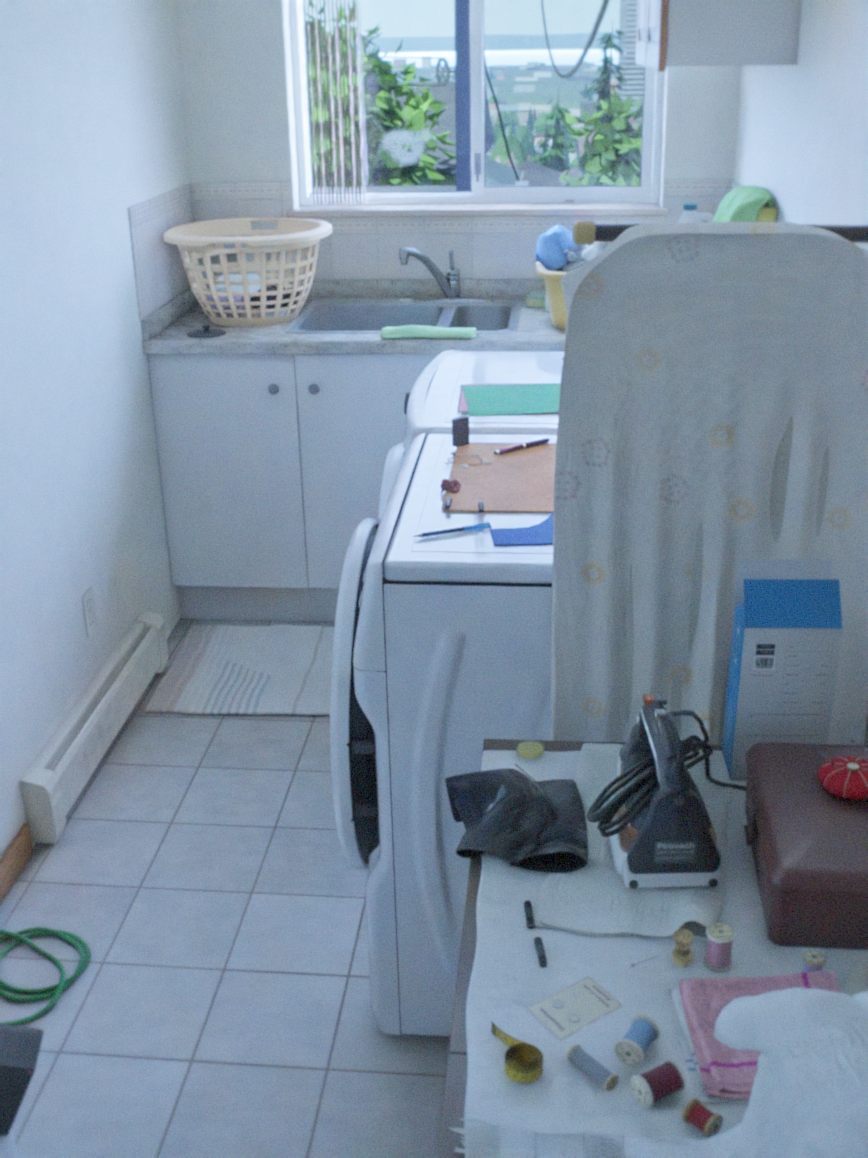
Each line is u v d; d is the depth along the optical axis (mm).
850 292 1687
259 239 3580
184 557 3926
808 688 1692
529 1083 1252
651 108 3946
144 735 3395
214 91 3943
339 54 3847
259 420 3727
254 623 4033
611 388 1761
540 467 2342
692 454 1784
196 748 3329
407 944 2241
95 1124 2163
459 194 4133
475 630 1984
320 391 3676
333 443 3735
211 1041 2346
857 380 1727
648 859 1505
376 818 2256
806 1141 911
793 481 1781
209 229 3935
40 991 2464
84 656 3240
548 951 1435
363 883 2786
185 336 3670
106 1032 2370
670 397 1758
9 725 2789
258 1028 2377
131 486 3579
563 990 1373
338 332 3661
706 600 1850
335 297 4149
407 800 2120
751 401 1751
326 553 3878
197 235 3904
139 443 3641
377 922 2226
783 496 1795
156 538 3817
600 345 1743
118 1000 2451
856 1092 909
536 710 2026
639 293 1714
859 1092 908
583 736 1951
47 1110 2192
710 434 1772
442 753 2077
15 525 2803
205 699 3558
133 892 2767
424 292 4117
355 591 2167
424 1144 2116
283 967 2535
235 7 3838
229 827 2993
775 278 1692
